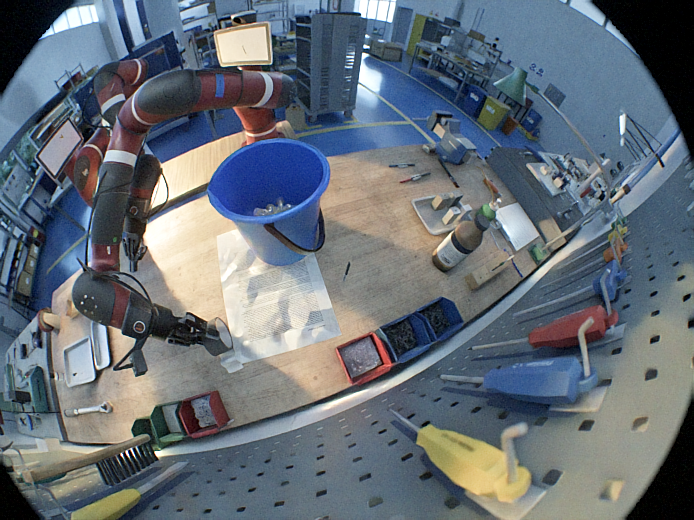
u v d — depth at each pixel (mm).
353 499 100
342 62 1589
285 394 511
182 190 734
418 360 556
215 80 277
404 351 563
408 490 90
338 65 1616
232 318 571
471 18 2229
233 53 425
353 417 293
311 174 528
